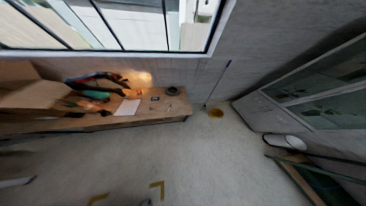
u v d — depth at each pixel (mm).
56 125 608
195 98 1592
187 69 804
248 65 865
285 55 795
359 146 752
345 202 714
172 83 1000
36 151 1054
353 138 773
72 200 790
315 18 517
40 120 618
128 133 1286
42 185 848
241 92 1606
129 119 678
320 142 957
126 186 876
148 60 650
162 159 1066
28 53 527
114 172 950
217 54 681
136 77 818
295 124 869
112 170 962
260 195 882
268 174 1014
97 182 885
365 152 731
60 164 975
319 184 798
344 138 815
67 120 641
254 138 1340
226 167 1042
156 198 827
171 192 862
